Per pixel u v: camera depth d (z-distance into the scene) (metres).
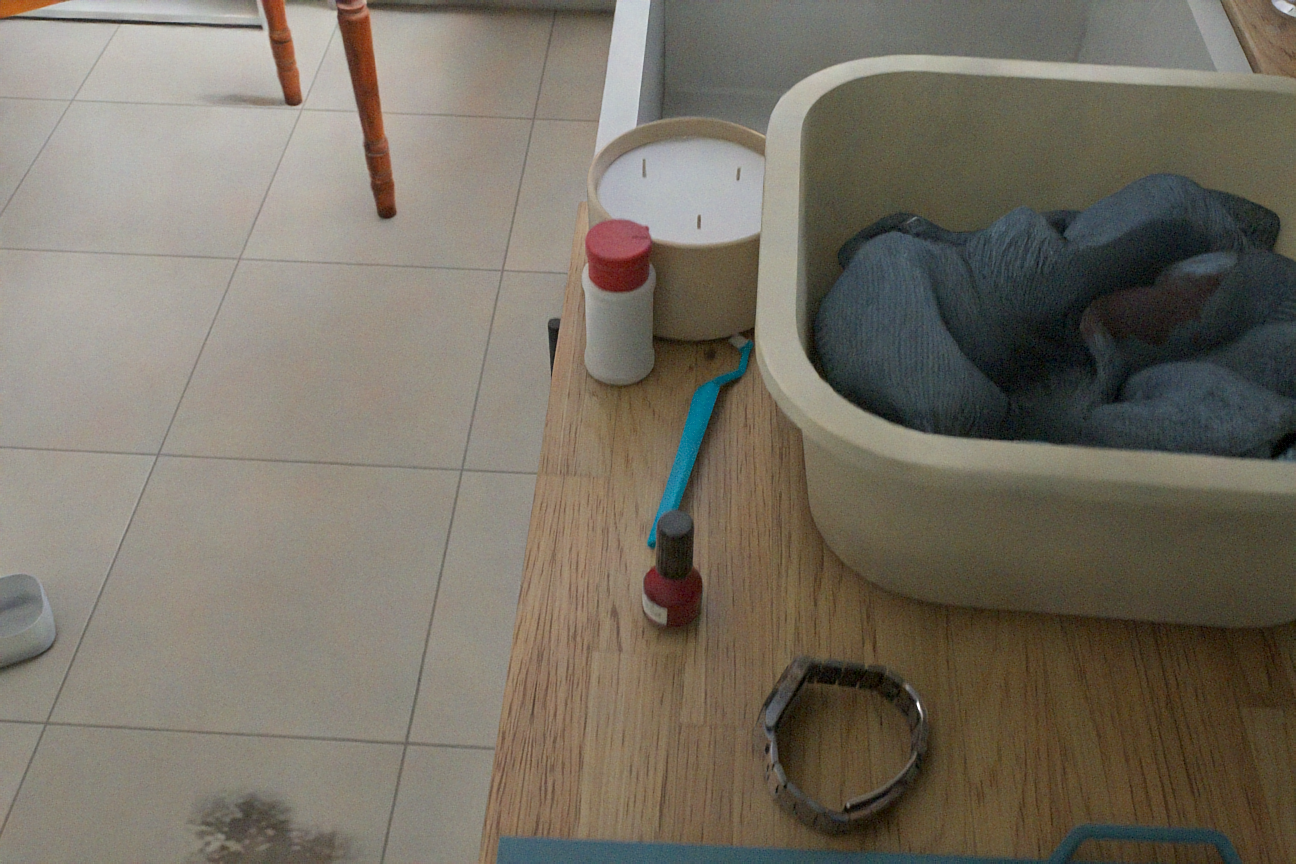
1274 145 0.752
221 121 2.522
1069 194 0.786
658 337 0.814
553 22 2.776
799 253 0.649
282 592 1.778
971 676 0.650
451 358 2.086
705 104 1.462
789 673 0.610
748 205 0.792
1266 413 0.604
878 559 0.661
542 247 2.273
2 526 1.851
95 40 2.714
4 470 1.921
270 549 1.827
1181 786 0.611
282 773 1.596
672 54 1.452
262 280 2.210
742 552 0.702
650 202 0.794
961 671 0.652
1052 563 0.631
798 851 0.583
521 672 0.650
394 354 2.091
